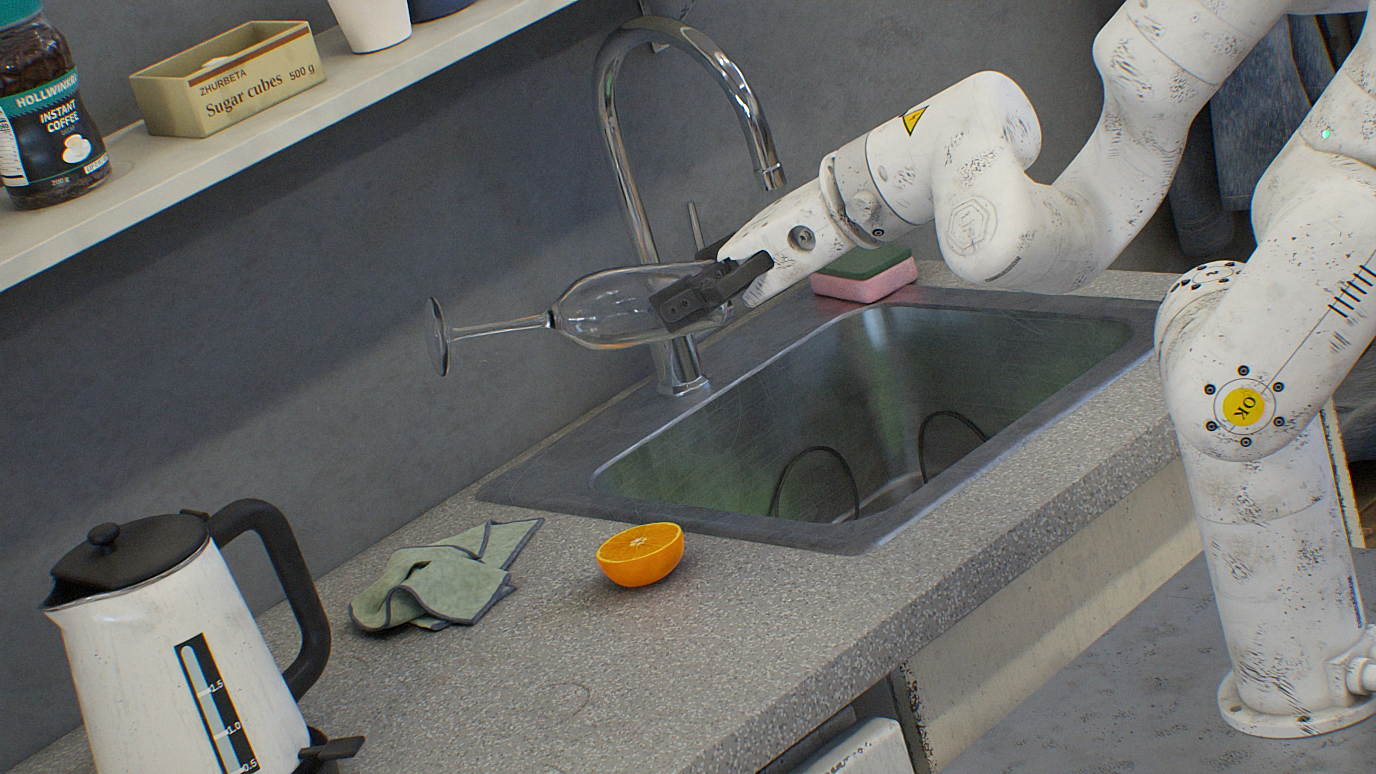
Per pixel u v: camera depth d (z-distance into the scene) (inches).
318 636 94.70
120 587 88.47
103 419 101.96
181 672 88.97
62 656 101.55
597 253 115.81
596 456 111.21
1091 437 100.94
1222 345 78.27
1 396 99.35
